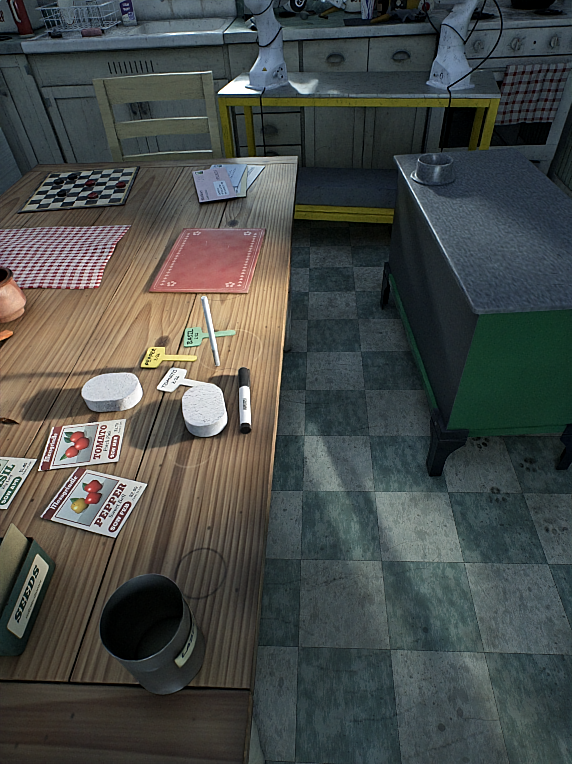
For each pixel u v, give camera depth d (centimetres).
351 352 198.4
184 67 260.2
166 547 58.6
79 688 48.0
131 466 67.8
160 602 49.3
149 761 43.6
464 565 131.4
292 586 129.3
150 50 255.4
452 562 132.1
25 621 50.9
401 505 145.7
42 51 252.9
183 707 46.5
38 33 274.7
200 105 272.1
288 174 144.6
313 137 280.8
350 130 278.0
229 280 101.5
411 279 168.3
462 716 106.7
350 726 106.3
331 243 266.5
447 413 135.9
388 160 288.9
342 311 219.6
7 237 122.0
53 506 63.3
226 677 48.2
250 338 87.7
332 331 209.2
